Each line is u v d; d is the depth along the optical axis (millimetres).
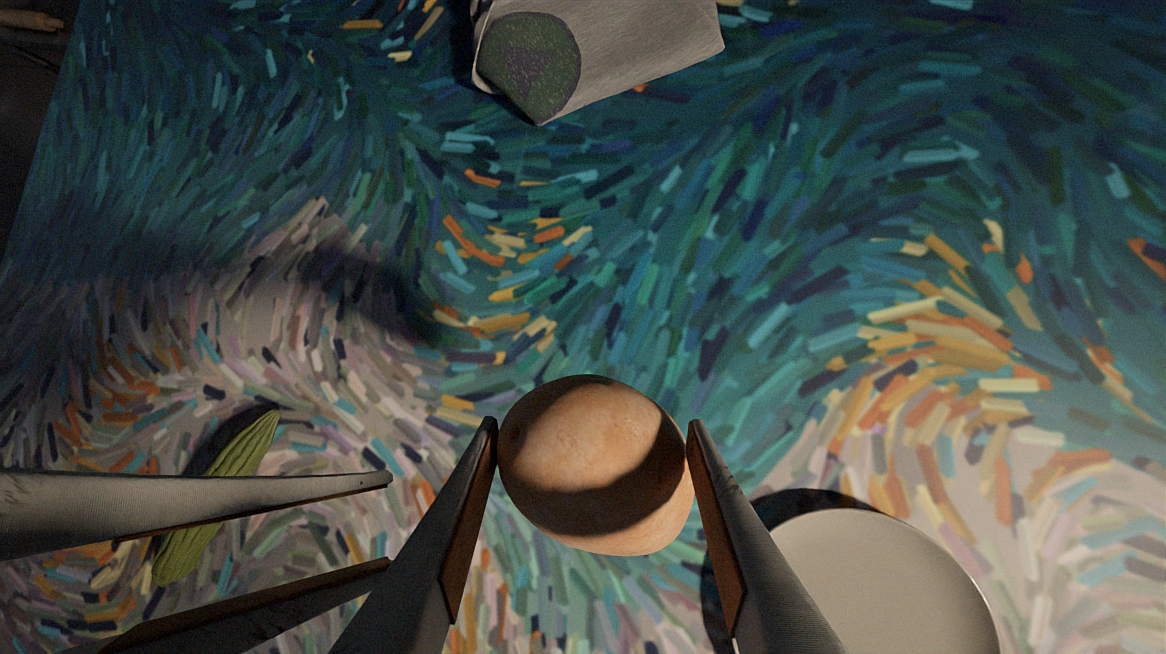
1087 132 292
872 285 308
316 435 386
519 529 340
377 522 365
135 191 463
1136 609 260
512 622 334
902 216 309
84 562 422
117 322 448
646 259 343
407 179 396
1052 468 276
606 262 350
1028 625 270
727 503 111
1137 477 267
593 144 363
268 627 100
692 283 334
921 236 306
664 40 343
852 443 300
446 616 100
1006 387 286
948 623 272
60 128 497
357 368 385
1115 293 279
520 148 376
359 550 366
